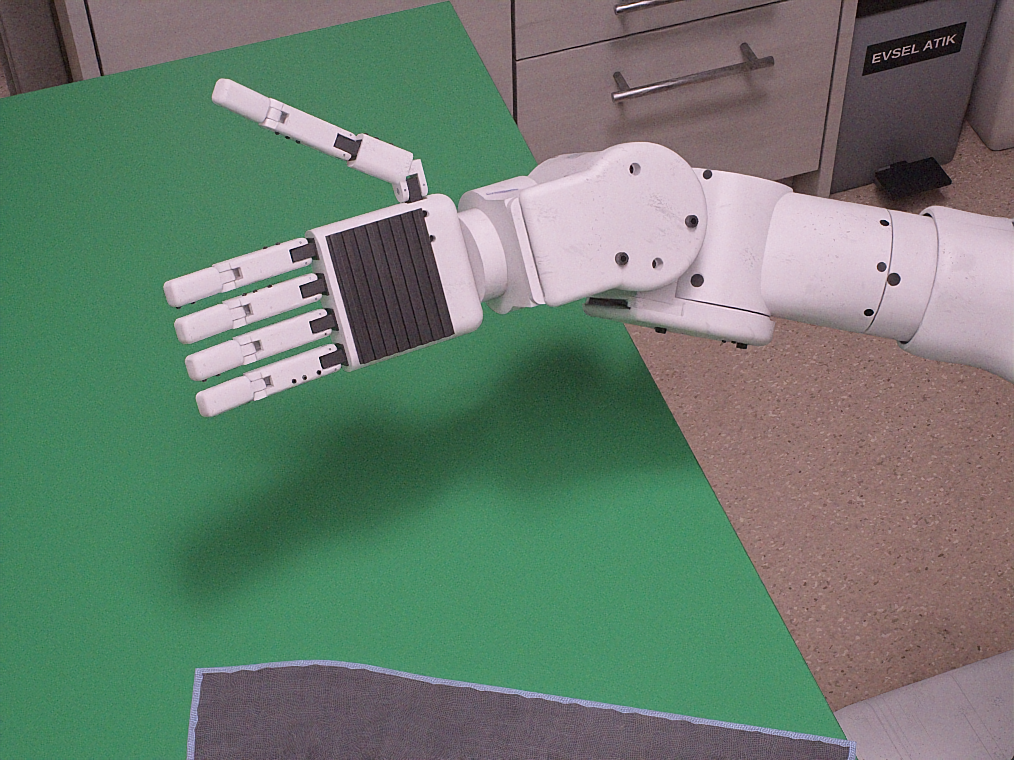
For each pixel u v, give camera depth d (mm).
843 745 1041
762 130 2287
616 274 1011
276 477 1183
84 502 1172
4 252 1329
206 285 957
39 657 1093
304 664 1085
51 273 1314
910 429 2272
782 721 1054
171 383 1240
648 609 1108
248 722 1059
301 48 1485
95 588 1126
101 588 1126
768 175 2348
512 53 2097
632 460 1187
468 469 1185
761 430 2275
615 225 1009
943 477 2219
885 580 2118
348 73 1462
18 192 1373
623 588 1119
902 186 2485
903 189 2481
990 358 1090
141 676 1083
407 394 1229
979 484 2211
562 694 1069
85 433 1211
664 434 1202
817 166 2365
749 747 1042
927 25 2379
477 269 1021
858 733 1547
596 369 1241
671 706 1062
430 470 1185
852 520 2178
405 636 1098
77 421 1218
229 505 1168
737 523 2178
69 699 1073
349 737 1049
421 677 1077
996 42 2510
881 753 1534
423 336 1011
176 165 1391
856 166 2535
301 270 1311
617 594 1116
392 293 1003
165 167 1389
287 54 1480
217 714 1063
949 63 2447
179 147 1405
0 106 1442
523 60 2084
